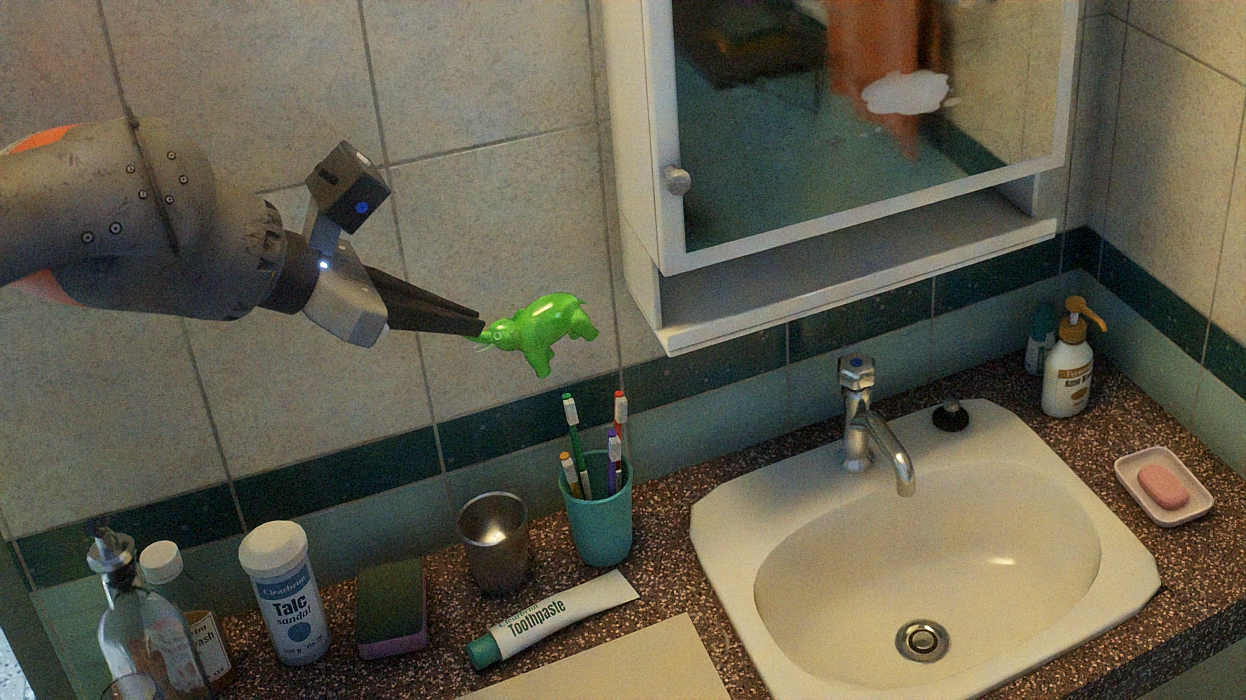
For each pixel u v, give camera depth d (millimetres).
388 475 1157
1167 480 1317
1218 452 1381
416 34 1019
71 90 890
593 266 1193
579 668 1089
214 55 938
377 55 1008
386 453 1147
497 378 1182
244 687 1043
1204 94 1302
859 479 1324
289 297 870
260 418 1066
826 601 1304
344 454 1124
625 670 1090
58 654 1038
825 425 1423
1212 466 1365
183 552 1071
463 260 1117
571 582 1188
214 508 1072
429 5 1016
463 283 1126
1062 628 1136
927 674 1235
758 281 1218
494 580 1155
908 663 1248
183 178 766
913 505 1345
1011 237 1284
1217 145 1297
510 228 1131
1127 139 1437
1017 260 1504
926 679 1229
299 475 1107
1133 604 1164
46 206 688
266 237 848
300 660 1066
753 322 1145
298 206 1018
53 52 874
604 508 1169
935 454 1364
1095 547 1258
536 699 1054
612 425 1276
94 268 738
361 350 1095
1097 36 1434
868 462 1339
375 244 1066
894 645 1270
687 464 1350
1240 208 1281
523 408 1210
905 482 1227
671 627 1139
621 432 1285
